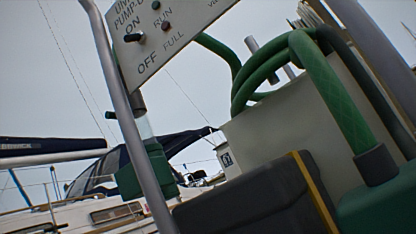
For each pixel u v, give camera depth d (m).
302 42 0.343
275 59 0.528
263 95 0.824
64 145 4.504
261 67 0.538
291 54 0.473
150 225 2.739
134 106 0.489
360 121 0.274
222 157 3.913
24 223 2.303
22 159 3.756
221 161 3.918
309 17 1.636
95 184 6.073
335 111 0.291
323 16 1.752
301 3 1.744
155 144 0.466
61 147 4.437
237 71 0.649
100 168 5.348
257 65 0.552
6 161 3.535
